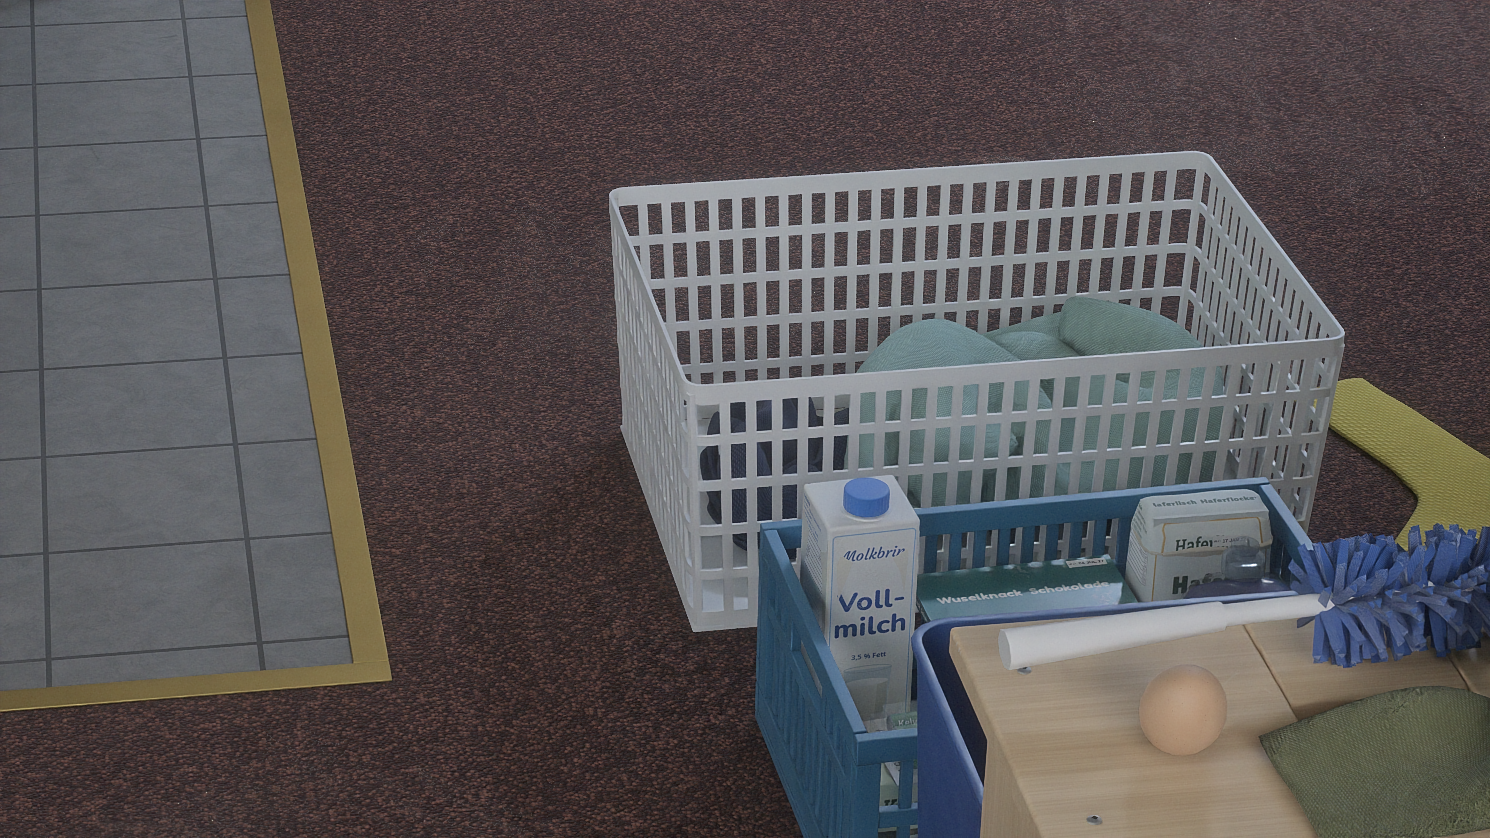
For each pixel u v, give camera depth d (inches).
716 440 109.09
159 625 112.32
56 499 119.14
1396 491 121.77
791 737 103.52
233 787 104.56
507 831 102.92
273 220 138.57
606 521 118.71
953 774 86.53
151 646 111.23
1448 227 140.53
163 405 125.10
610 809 104.02
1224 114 149.85
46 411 124.51
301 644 111.53
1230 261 122.19
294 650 111.22
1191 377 116.70
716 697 109.42
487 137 145.99
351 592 114.19
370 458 122.11
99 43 153.73
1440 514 119.73
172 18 156.41
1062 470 114.71
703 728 107.89
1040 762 71.52
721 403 108.43
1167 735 70.88
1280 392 112.40
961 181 122.86
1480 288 135.79
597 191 141.63
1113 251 125.20
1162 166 124.18
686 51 154.50
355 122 147.00
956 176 122.73
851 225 122.72
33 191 140.37
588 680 110.09
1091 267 125.36
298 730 107.28
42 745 106.25
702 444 109.09
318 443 122.79
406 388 126.64
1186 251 125.64
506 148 145.07
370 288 133.56
